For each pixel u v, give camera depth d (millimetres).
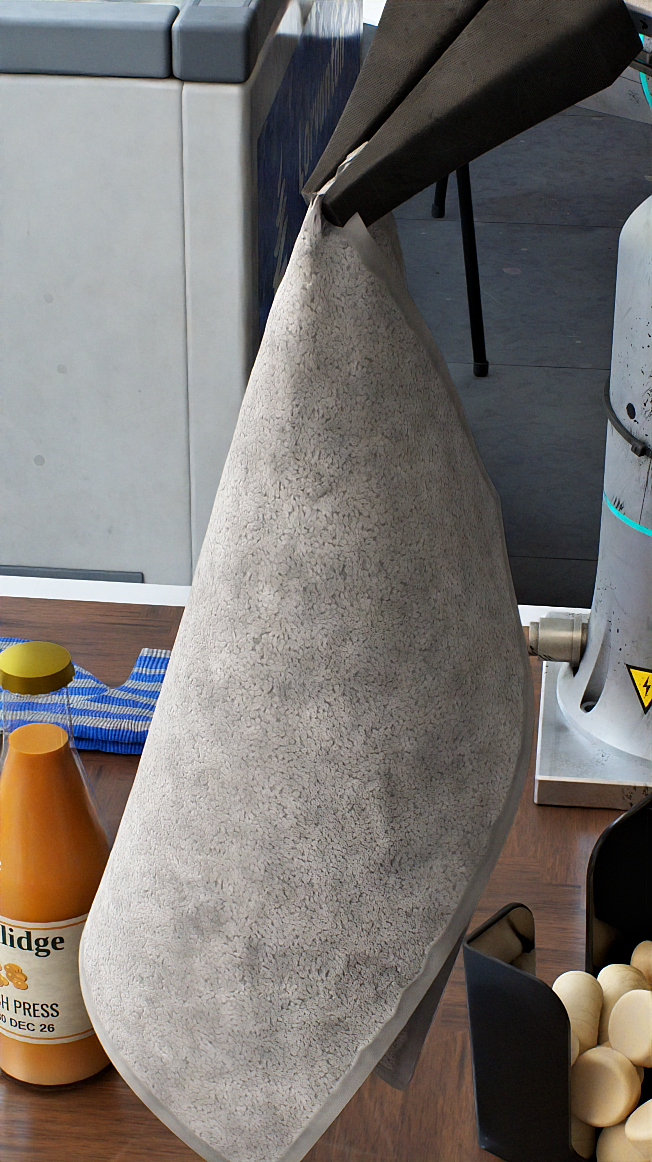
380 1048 659
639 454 1217
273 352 600
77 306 2151
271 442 605
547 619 1319
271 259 2263
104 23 2036
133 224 2111
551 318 3773
